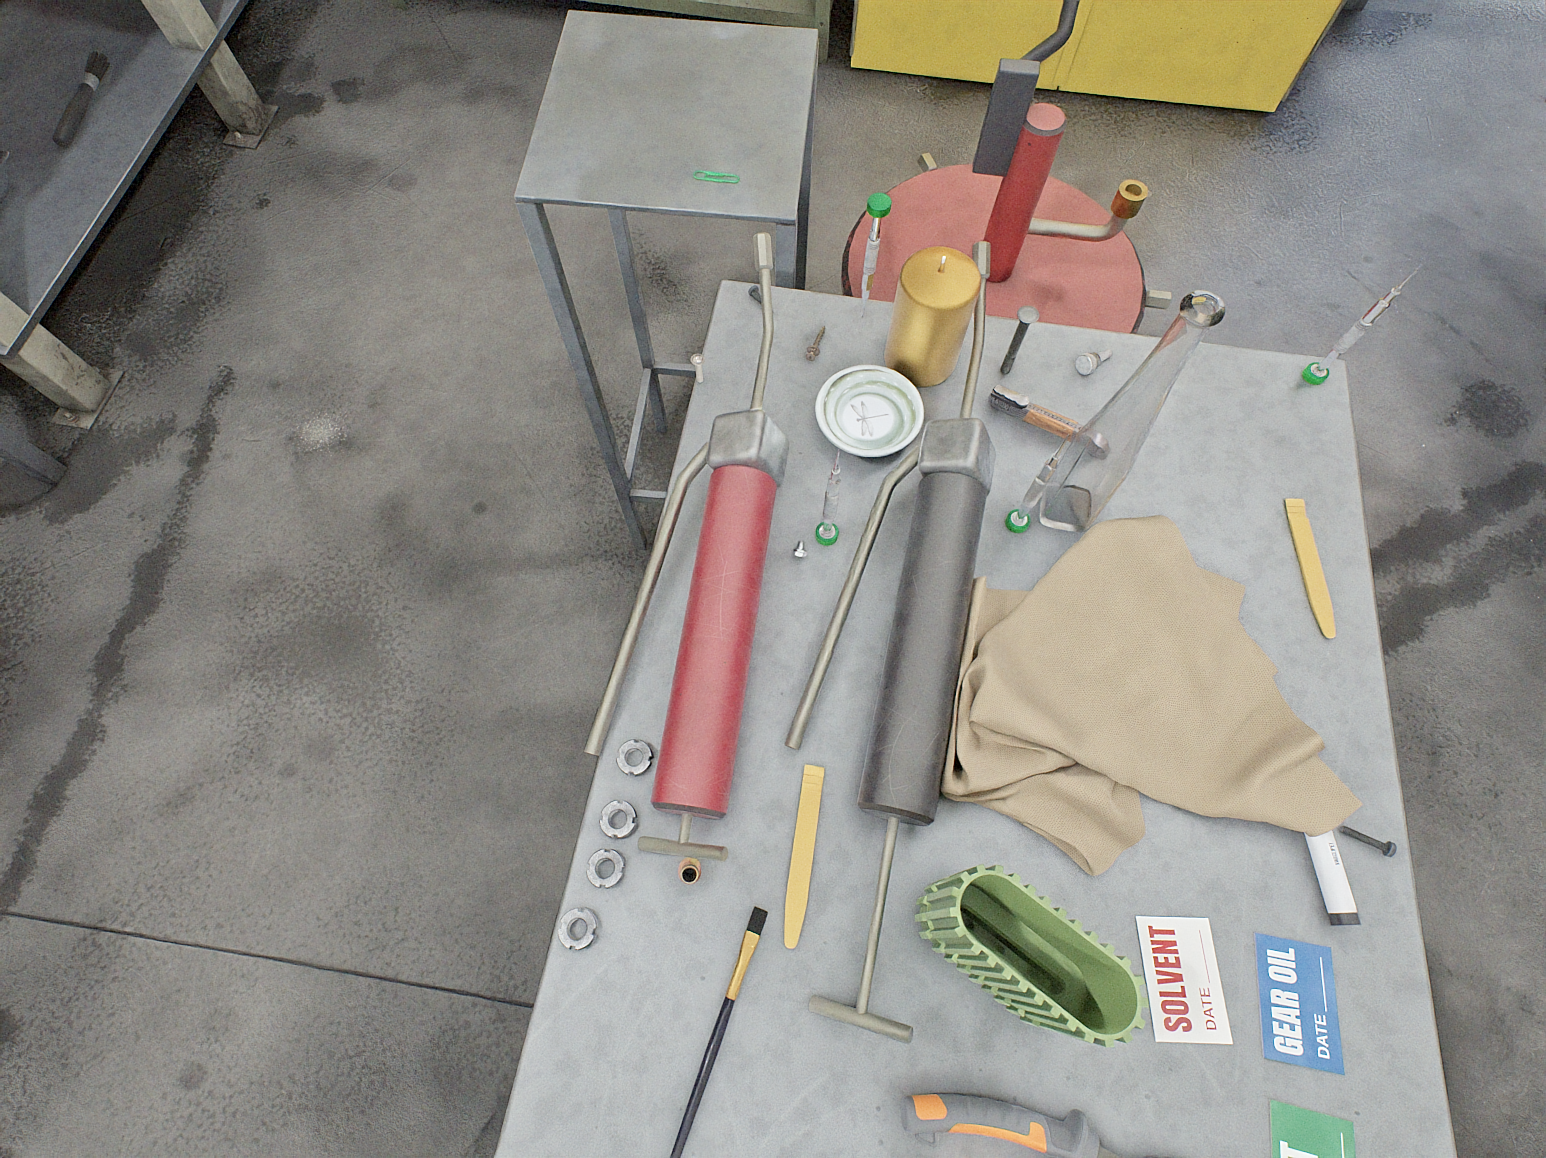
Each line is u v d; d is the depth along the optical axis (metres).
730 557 0.638
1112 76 2.156
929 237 1.103
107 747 1.525
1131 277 1.076
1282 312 1.934
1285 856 0.616
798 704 0.660
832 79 2.247
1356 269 1.985
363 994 1.366
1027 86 0.848
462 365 1.868
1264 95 2.140
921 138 2.160
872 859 0.613
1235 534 0.721
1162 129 2.172
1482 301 1.946
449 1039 1.340
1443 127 2.170
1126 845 0.612
